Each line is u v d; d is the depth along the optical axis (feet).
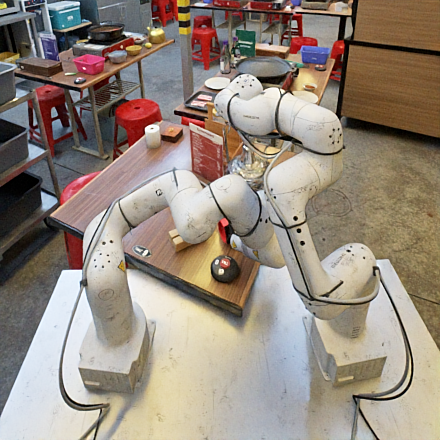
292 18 15.541
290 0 14.179
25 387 2.093
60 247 5.700
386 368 2.140
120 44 8.075
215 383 2.104
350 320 2.041
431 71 7.433
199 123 6.705
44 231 6.029
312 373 2.136
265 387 2.075
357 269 1.904
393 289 2.646
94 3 14.045
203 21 15.137
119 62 7.469
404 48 7.564
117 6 15.127
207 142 3.591
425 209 6.244
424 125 7.868
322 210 6.334
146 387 2.092
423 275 5.008
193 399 2.028
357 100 8.545
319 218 6.154
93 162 7.933
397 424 1.869
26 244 5.764
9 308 4.713
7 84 4.783
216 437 1.854
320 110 2.011
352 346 2.075
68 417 1.949
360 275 1.889
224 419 1.931
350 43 8.171
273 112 2.210
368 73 8.186
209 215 2.030
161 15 19.890
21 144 5.138
